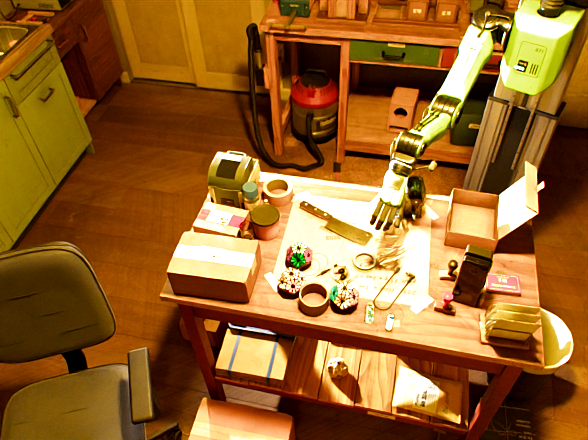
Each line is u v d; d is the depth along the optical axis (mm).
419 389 1909
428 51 2568
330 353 2054
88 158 3368
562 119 3340
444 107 1614
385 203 1434
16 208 2737
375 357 2035
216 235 1592
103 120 3636
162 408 2235
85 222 2988
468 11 2625
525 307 1330
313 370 2009
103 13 3488
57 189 3156
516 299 1519
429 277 1583
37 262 1494
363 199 1816
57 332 1689
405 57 2619
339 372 1950
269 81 2919
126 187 3170
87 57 3394
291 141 3404
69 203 3098
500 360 1402
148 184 3180
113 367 1857
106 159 3354
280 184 1851
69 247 1525
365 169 3191
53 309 1622
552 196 2973
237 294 1523
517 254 1628
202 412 1980
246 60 3591
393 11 2651
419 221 1736
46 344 1711
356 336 1485
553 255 2693
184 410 2225
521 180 1628
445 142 3040
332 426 2154
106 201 3096
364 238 1691
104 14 3505
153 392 1731
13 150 2652
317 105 3104
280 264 1638
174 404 2245
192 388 2290
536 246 2737
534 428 2112
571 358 2308
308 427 2155
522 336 1386
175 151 3381
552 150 3234
